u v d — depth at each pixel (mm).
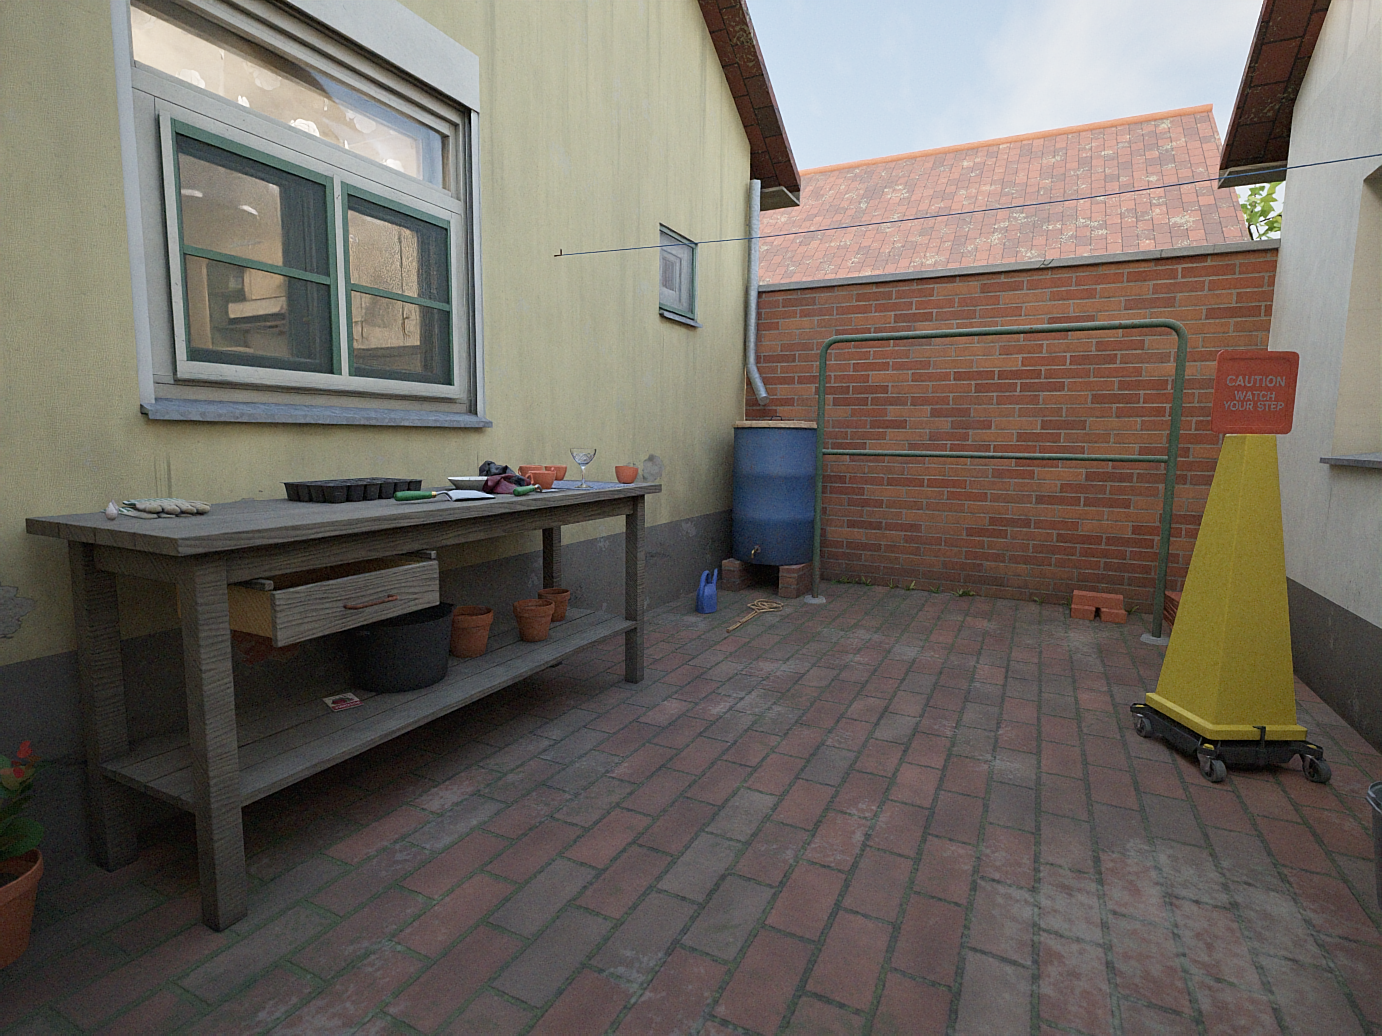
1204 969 1359
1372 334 2788
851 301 4766
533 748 2278
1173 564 4092
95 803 1602
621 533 3755
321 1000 1257
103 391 1654
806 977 1325
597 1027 1207
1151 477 4099
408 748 2266
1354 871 1678
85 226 1603
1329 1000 1287
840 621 3912
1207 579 2239
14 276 1499
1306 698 2818
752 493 4507
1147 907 1538
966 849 1747
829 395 4895
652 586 4097
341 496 1906
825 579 5036
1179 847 1768
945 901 1549
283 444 2053
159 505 1570
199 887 1563
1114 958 1384
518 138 2857
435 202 2562
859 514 4882
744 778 2096
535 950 1385
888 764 2198
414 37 2372
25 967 1325
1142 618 4067
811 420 4969
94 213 1617
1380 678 2350
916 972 1341
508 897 1543
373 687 2029
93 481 1647
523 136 2883
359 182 2280
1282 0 3277
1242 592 2151
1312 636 2940
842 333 4814
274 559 1494
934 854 1724
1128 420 4122
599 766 2160
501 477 2295
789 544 4497
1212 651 2187
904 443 4701
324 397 2215
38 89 1515
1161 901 1558
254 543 1386
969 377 4483
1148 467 4100
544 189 3021
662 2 3791
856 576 4933
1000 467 4453
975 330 3822
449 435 2625
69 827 1647
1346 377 2835
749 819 1871
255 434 1979
